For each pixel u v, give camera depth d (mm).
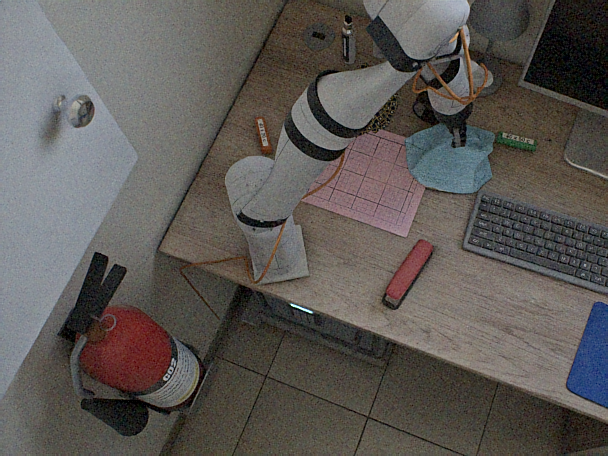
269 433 1897
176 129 1235
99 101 694
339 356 1977
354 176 1370
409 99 1441
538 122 1416
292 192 943
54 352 1084
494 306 1266
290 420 1909
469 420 1903
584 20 1105
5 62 546
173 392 1277
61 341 1093
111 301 1218
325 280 1290
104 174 752
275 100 1445
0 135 569
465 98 1131
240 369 1966
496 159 1384
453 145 1235
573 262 1275
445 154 1354
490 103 1435
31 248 667
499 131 1385
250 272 1298
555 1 1097
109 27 927
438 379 1948
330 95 802
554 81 1253
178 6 1089
